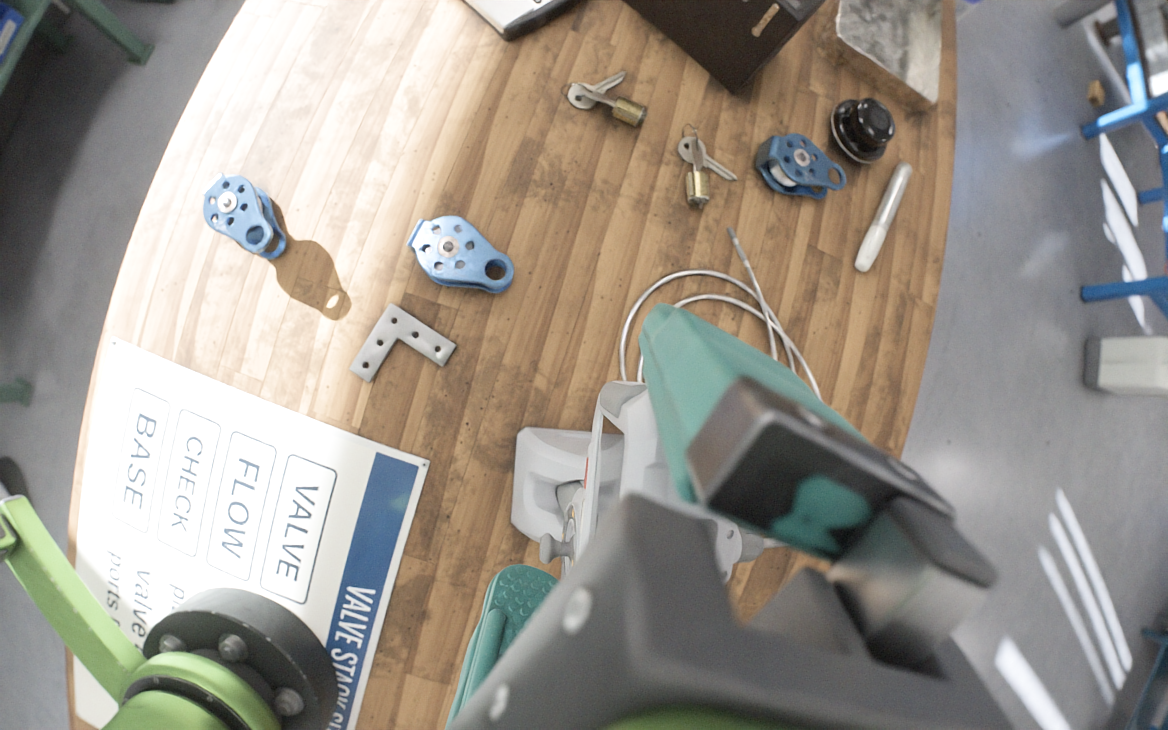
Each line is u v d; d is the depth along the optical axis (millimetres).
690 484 54
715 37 331
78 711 304
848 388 388
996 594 1432
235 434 330
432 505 350
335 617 339
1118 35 1504
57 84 1029
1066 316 1471
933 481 1371
